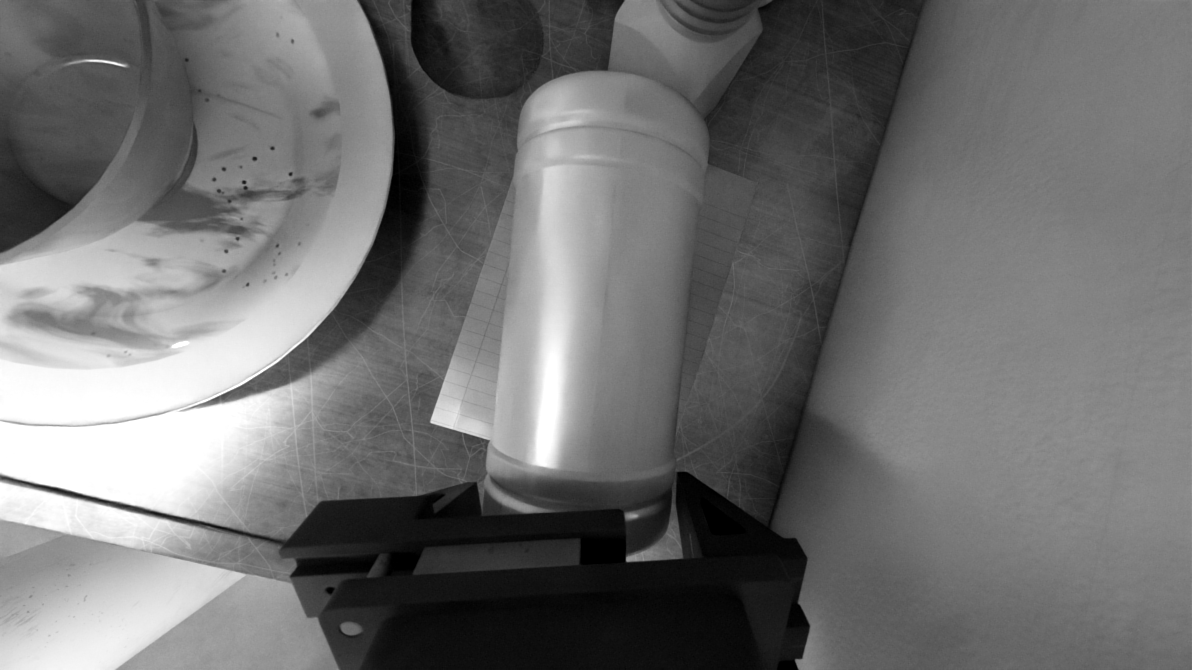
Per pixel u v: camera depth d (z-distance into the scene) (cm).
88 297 18.9
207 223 19.4
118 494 19.6
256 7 19.0
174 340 18.3
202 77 19.3
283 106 19.7
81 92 18.3
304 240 18.8
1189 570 8.6
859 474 18.0
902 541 15.1
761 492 23.0
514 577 9.4
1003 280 14.3
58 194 18.2
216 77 19.4
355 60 18.6
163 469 19.8
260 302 18.5
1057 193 13.5
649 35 15.5
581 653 8.2
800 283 23.2
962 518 13.3
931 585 13.6
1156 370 10.0
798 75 23.0
